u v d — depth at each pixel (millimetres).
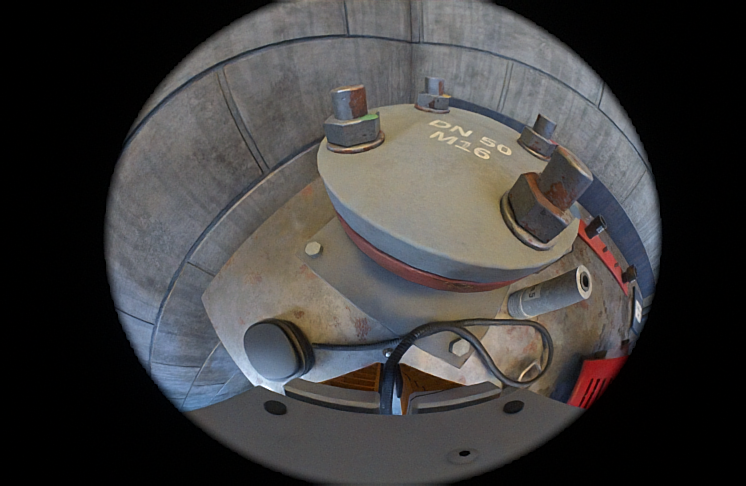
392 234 51
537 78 125
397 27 142
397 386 68
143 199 58
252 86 115
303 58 129
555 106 151
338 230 203
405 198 58
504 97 234
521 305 132
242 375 424
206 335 230
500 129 98
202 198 160
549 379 83
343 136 66
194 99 57
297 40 90
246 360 125
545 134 64
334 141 72
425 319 148
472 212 54
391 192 59
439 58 227
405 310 154
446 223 52
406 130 86
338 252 188
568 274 82
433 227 52
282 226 225
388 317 151
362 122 62
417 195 58
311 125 250
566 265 169
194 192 142
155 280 98
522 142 83
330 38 117
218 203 191
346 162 70
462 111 116
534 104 191
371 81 259
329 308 168
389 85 300
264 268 192
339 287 168
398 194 59
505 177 64
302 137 254
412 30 163
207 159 137
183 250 154
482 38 109
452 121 98
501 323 132
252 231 280
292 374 103
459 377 120
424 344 135
